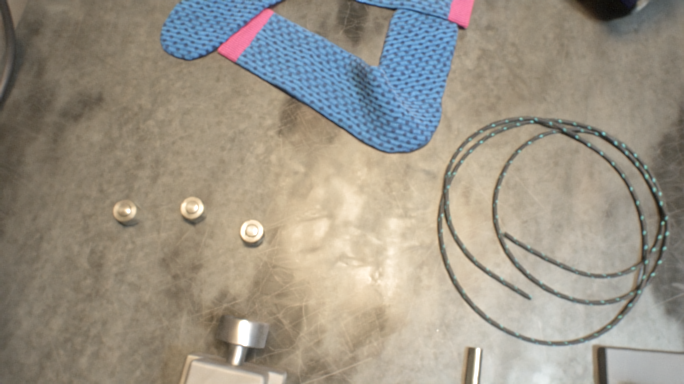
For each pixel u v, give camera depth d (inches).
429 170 16.72
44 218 15.74
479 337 15.22
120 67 17.36
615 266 16.03
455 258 15.89
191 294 15.25
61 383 14.39
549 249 16.10
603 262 16.05
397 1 18.22
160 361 14.67
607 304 15.57
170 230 15.79
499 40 18.28
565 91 17.78
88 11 17.95
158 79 17.28
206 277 15.41
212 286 15.34
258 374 12.52
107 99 16.99
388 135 16.51
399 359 14.95
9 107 16.77
